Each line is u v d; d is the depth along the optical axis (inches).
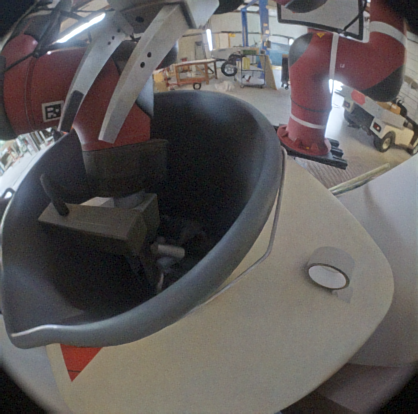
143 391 6.12
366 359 10.75
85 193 6.62
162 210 15.02
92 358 7.37
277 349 8.05
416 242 9.85
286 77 140.78
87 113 4.43
